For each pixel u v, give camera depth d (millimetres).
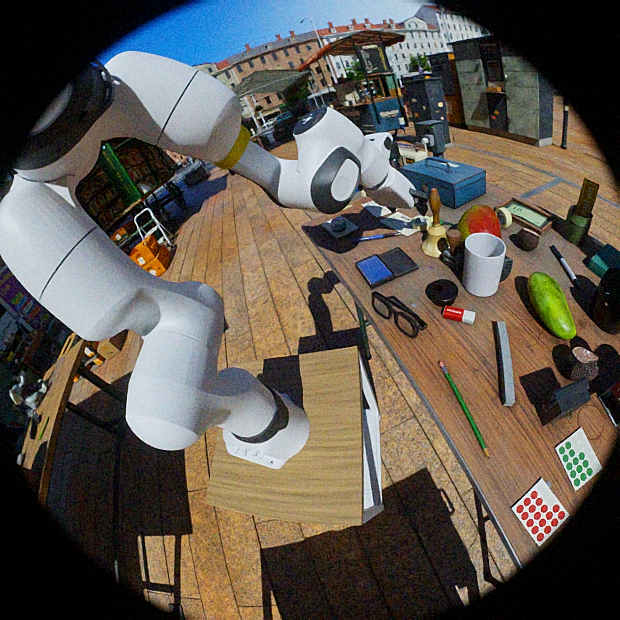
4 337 2896
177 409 224
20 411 1715
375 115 3242
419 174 681
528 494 184
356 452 450
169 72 149
